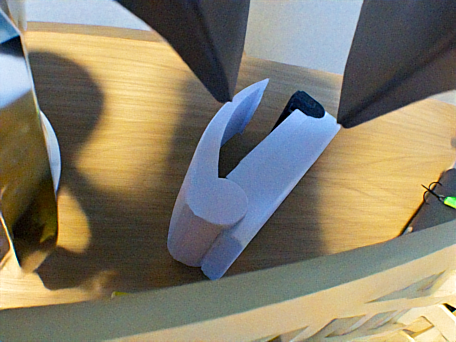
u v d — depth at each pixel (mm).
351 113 60
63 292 132
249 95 181
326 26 893
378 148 255
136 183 174
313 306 58
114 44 229
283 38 904
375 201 221
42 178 70
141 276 148
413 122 297
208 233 135
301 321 62
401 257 62
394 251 62
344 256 59
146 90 213
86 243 148
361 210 212
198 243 142
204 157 146
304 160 165
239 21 57
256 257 171
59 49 211
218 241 138
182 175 185
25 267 86
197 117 213
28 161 64
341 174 225
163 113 206
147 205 169
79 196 159
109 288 140
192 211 131
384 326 106
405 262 62
